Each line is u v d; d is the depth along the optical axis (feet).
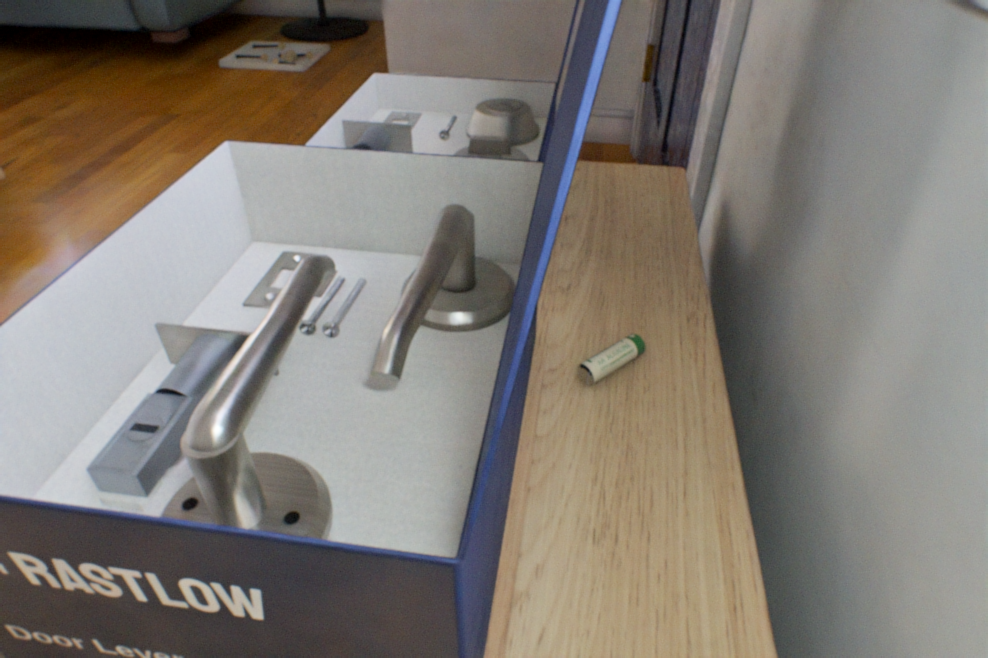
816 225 1.248
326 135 1.636
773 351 1.433
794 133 1.436
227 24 9.518
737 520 1.057
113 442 0.851
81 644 0.777
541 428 1.215
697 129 2.369
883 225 0.973
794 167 1.413
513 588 0.962
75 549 0.629
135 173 5.543
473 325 1.132
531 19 5.580
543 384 1.309
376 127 1.684
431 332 1.136
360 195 1.274
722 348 1.907
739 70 2.042
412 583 0.573
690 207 1.913
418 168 1.219
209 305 1.195
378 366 0.820
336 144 1.707
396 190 1.255
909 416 0.848
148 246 1.049
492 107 1.795
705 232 2.334
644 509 1.073
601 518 1.059
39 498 0.856
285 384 1.030
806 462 1.182
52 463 0.893
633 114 5.923
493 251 1.308
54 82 7.419
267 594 0.627
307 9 9.818
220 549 0.587
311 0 9.729
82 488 0.869
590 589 0.962
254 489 0.766
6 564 0.673
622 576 0.978
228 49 8.499
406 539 0.810
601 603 0.945
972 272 0.744
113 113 6.656
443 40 5.798
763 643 0.900
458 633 0.619
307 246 1.361
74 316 0.907
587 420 1.231
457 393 1.016
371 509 0.845
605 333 1.440
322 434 0.947
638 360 1.368
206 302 1.203
